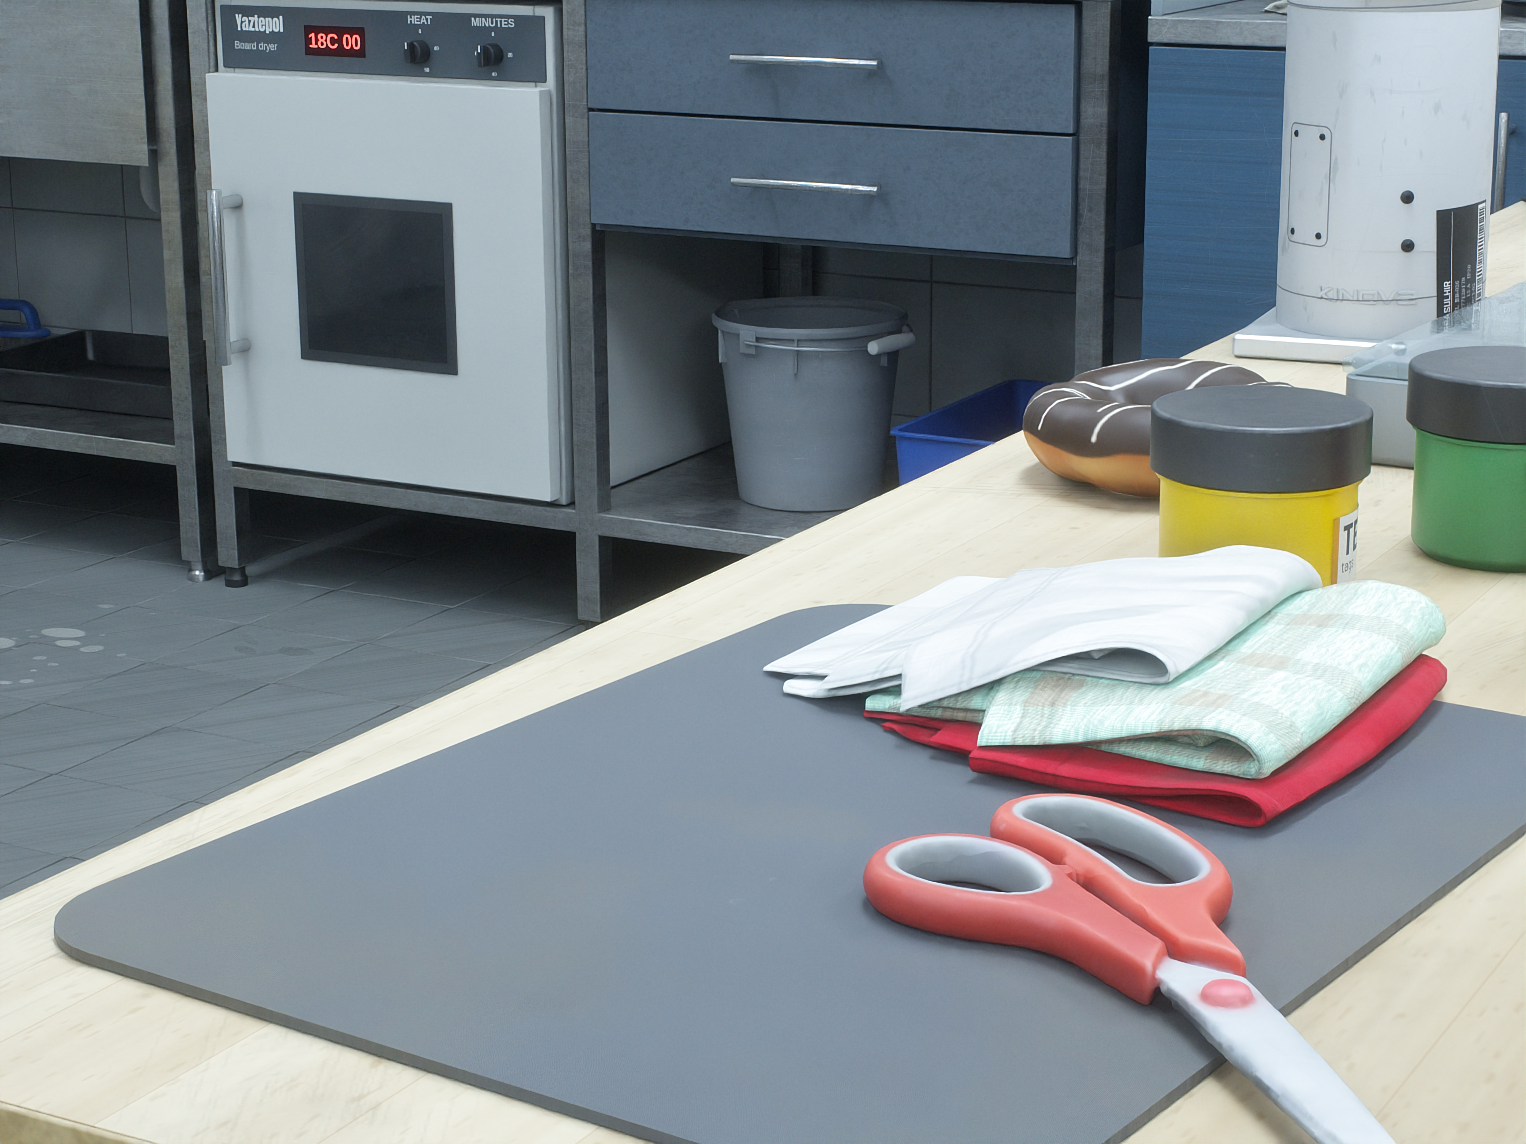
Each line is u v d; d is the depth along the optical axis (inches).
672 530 151.08
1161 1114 22.28
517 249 150.92
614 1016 23.83
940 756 30.13
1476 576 37.23
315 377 159.22
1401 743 30.42
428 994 24.30
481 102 149.91
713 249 165.01
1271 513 34.46
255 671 150.75
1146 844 26.77
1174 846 26.37
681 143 145.08
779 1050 23.17
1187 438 34.57
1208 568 32.32
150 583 167.66
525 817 28.45
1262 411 34.99
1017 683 29.83
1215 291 133.06
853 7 138.83
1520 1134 21.90
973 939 25.23
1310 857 27.22
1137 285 162.79
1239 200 131.51
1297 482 34.25
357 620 159.84
